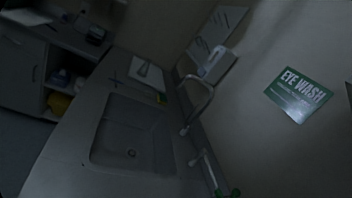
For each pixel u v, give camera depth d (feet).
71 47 2.680
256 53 2.168
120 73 3.058
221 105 2.439
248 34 2.466
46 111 3.758
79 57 4.046
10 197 2.150
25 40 2.369
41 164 1.039
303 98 1.381
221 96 2.519
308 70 1.429
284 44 1.788
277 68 1.776
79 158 1.298
